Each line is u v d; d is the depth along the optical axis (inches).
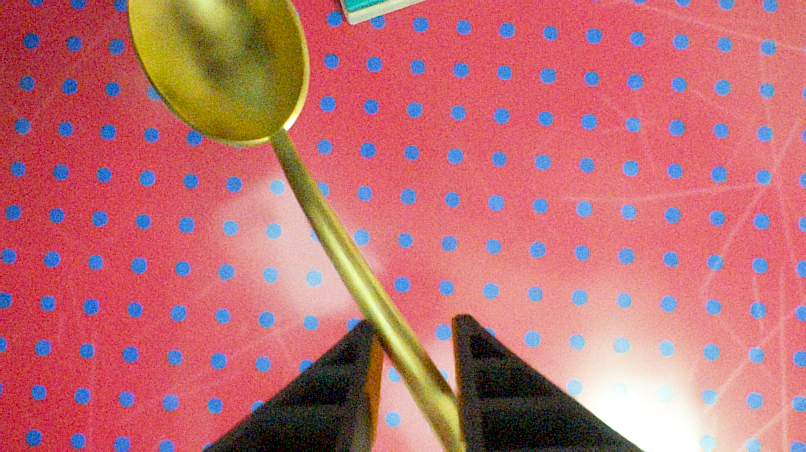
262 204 14.95
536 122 14.99
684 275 14.75
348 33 15.16
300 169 5.84
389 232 14.88
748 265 14.75
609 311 14.72
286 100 6.71
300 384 4.68
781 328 14.66
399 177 14.95
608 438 3.81
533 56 15.08
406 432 14.61
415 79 15.08
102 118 15.10
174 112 6.58
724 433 14.53
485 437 4.26
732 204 14.83
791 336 14.64
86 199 15.00
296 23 6.54
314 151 15.01
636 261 14.78
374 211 14.91
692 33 15.07
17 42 15.23
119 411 14.70
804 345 14.63
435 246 14.85
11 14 15.27
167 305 14.83
